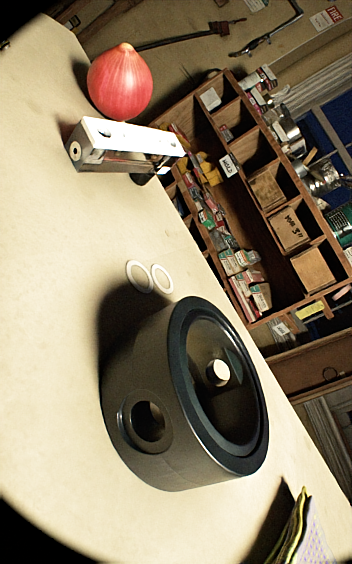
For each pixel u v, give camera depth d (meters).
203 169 1.432
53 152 0.186
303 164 1.234
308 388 1.623
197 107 1.472
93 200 0.204
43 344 0.116
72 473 0.097
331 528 0.284
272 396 0.335
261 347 1.996
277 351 1.945
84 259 0.166
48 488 0.086
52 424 0.101
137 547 0.099
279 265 1.454
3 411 0.087
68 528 0.082
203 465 0.111
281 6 1.517
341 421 1.727
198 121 1.574
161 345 0.124
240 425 0.166
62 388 0.113
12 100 0.167
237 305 1.211
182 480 0.118
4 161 0.141
